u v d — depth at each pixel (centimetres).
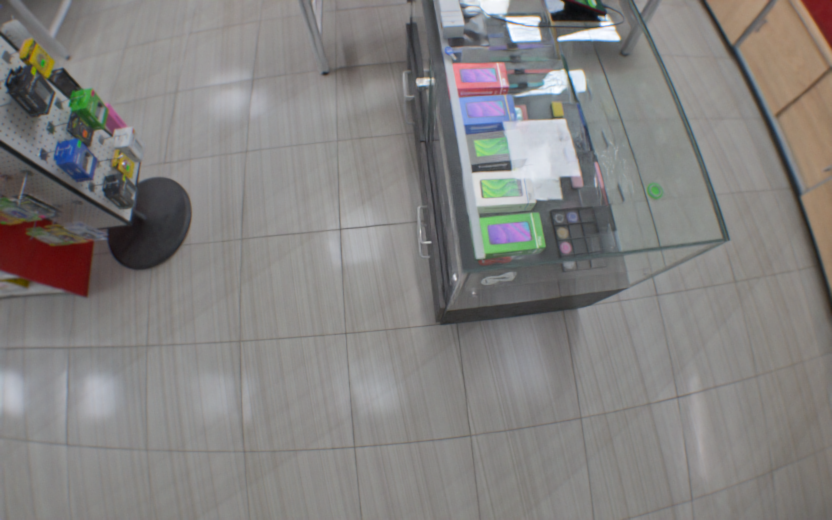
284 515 142.8
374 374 161.5
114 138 138.6
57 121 108.2
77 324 165.3
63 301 168.6
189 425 153.1
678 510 141.8
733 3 202.0
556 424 155.0
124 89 208.6
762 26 186.9
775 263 176.3
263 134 197.0
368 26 220.2
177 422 153.3
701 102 206.7
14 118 90.3
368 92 204.9
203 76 209.9
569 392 159.0
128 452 148.1
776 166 194.5
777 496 140.5
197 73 210.7
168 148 195.1
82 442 148.0
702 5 234.3
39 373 156.9
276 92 205.4
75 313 166.9
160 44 219.3
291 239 179.6
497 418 156.0
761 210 185.6
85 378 157.4
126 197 130.1
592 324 168.0
